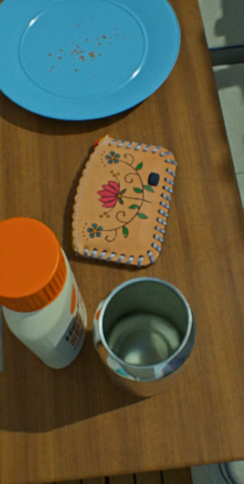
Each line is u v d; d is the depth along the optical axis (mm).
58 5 547
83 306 398
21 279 263
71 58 519
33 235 272
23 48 526
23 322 295
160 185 457
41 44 528
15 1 539
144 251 434
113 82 506
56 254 268
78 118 477
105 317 368
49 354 349
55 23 538
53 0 548
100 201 449
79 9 544
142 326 418
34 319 294
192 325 312
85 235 438
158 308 394
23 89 500
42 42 529
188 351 309
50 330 306
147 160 466
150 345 403
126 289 349
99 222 442
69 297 320
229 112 818
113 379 361
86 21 537
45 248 269
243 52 895
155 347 403
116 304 368
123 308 388
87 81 507
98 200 450
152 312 410
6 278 264
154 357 399
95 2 546
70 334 352
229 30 887
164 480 1047
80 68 514
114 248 435
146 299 378
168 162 466
